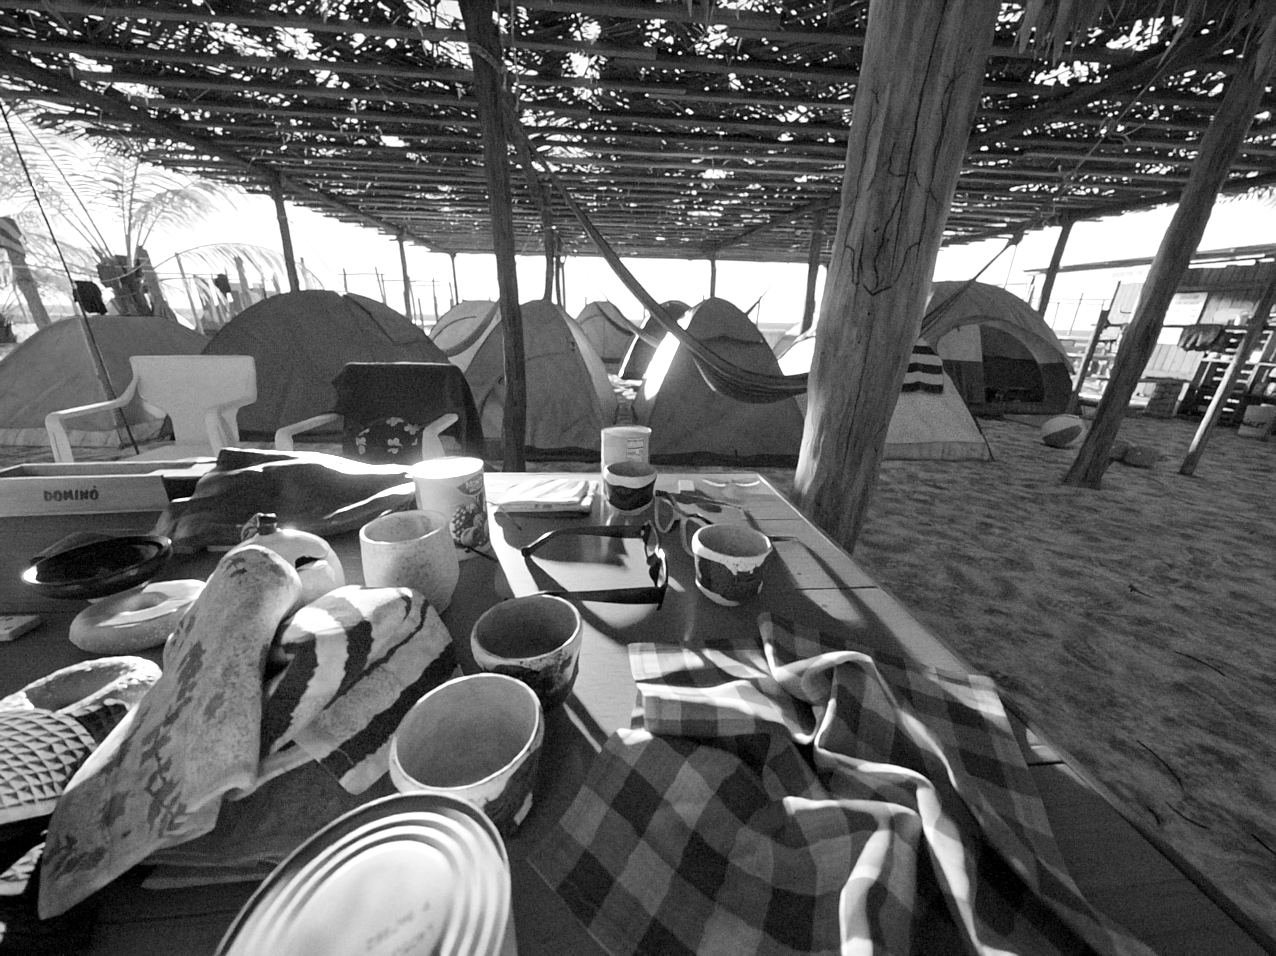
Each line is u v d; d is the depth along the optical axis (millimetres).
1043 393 6112
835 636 408
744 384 2923
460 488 489
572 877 226
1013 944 205
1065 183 2619
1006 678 1402
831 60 2850
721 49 2791
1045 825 255
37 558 476
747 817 253
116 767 223
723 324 3511
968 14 811
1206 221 2472
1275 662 1492
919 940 206
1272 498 2988
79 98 3246
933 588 1870
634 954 197
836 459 1118
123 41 2832
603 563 517
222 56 2918
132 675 312
